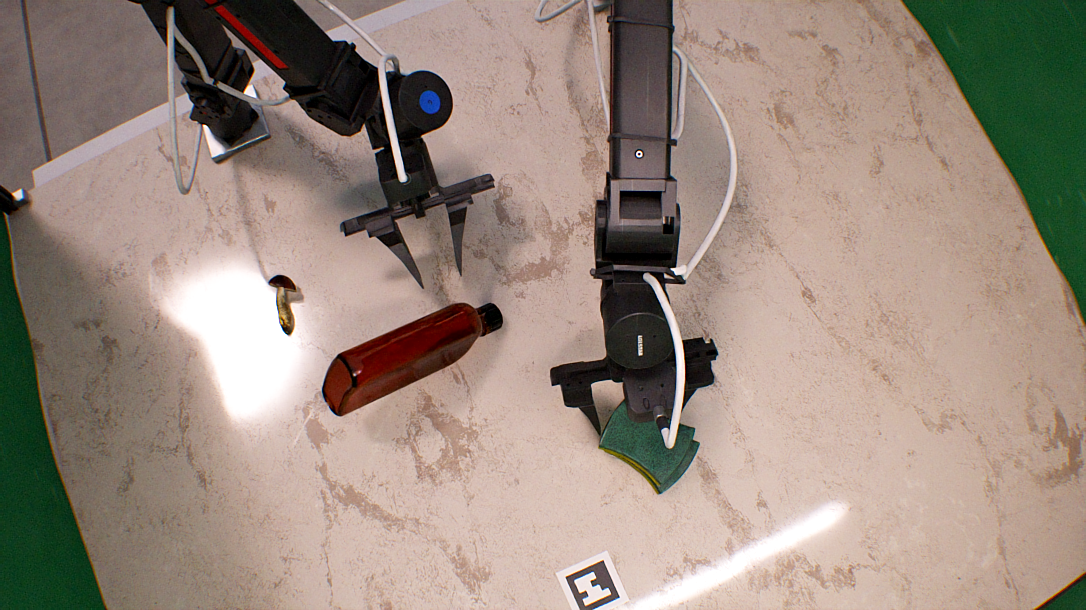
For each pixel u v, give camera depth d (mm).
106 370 1017
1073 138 930
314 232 1062
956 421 998
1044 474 978
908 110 1109
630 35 744
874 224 1065
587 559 961
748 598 948
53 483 950
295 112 1106
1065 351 1020
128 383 1013
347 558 961
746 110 1105
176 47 862
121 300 1041
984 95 1069
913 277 1046
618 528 970
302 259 1053
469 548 965
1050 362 1016
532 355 1022
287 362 1020
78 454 989
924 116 1107
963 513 968
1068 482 975
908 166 1087
